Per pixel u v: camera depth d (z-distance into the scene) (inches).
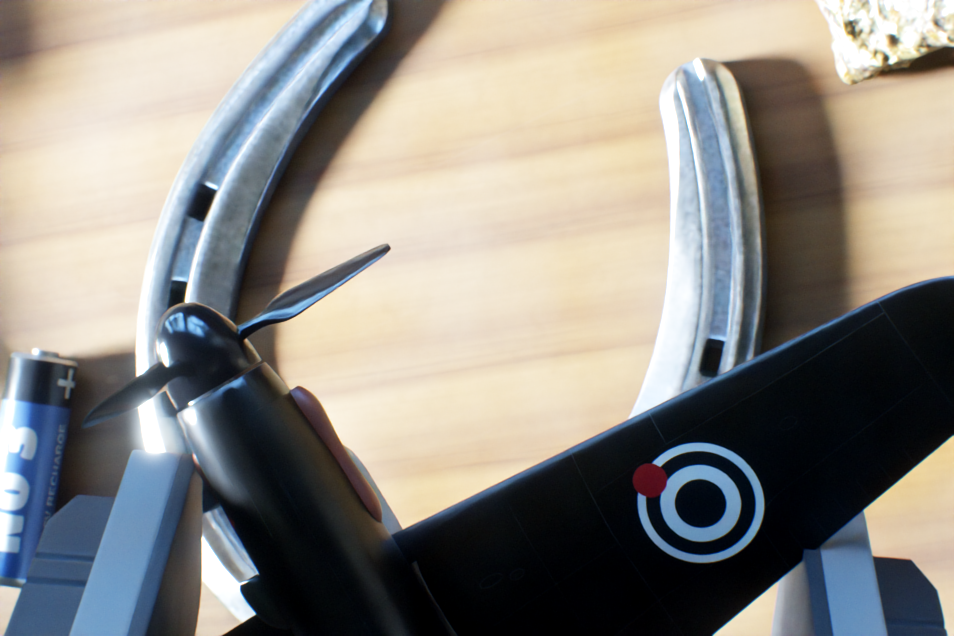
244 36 18.89
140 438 18.70
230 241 18.45
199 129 18.91
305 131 18.53
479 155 18.08
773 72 17.40
